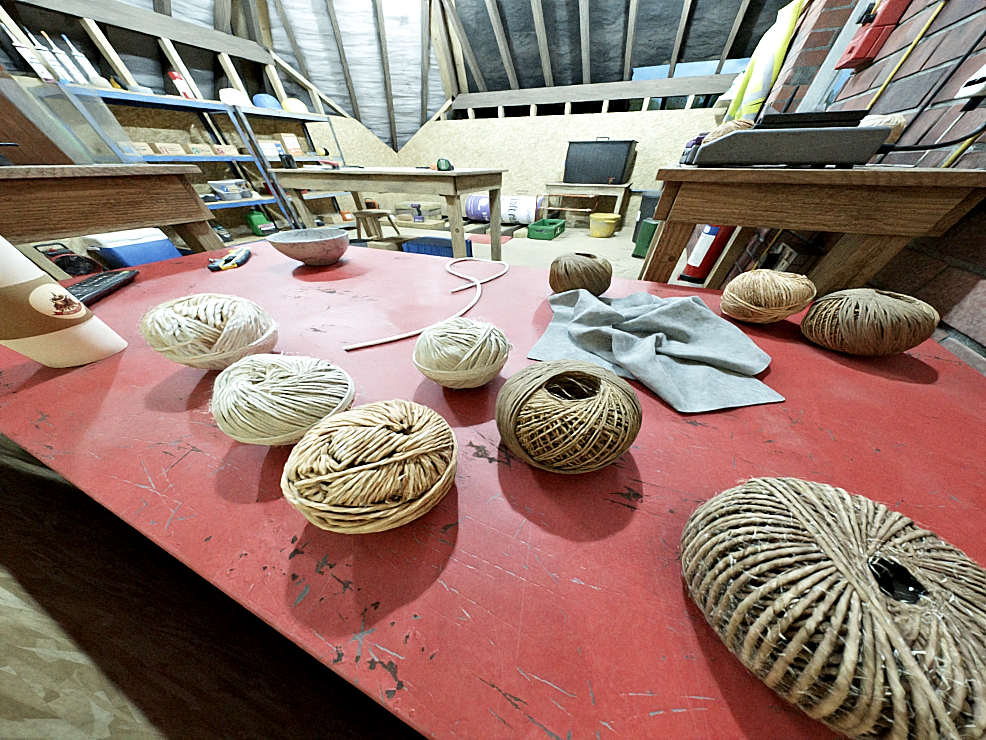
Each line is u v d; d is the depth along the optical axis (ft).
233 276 1.678
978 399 0.820
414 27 9.283
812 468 0.636
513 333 1.130
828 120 1.204
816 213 1.319
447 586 0.460
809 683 0.284
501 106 11.187
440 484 0.458
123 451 0.672
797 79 5.042
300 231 1.902
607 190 10.300
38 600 0.751
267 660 1.013
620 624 0.422
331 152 11.294
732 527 0.381
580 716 0.353
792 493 0.390
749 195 1.359
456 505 0.568
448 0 8.515
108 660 0.679
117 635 0.771
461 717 0.352
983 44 1.500
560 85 10.543
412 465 0.434
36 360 0.913
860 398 0.823
